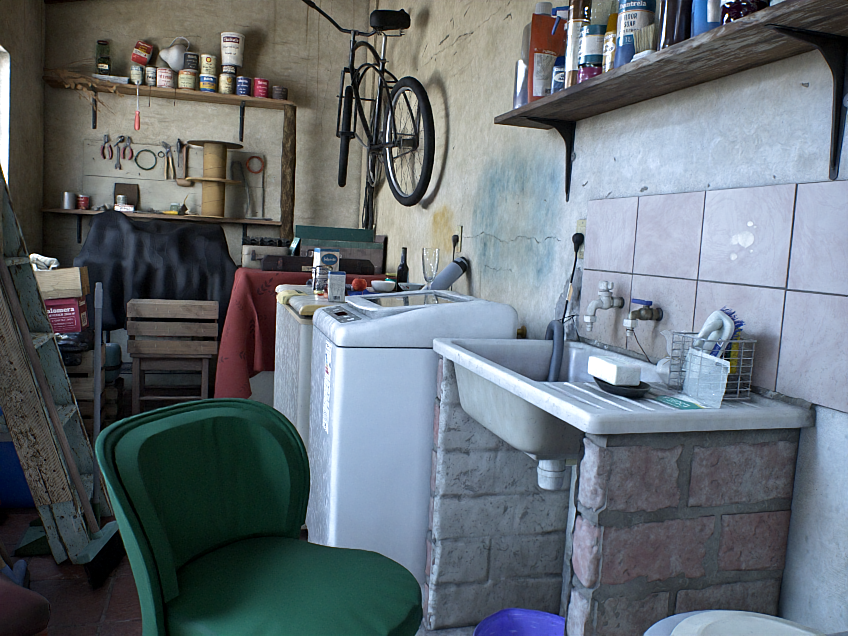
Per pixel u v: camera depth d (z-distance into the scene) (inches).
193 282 165.18
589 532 47.70
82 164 185.49
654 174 69.90
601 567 47.64
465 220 122.44
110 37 183.90
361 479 80.51
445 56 135.44
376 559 58.25
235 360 143.54
